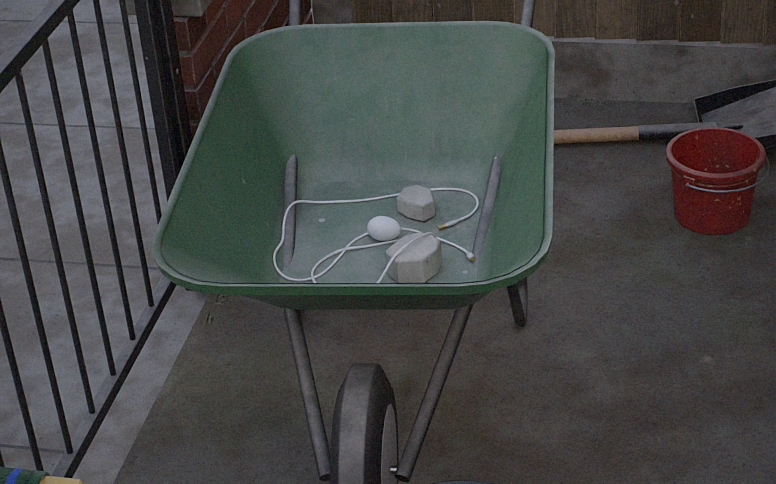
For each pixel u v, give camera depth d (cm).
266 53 287.6
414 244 259.0
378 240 270.0
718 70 366.7
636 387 283.3
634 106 373.5
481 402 282.9
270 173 278.1
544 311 305.3
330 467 231.0
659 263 316.5
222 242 249.6
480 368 291.4
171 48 290.1
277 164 282.6
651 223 329.4
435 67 286.9
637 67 370.7
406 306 243.0
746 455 265.5
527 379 287.6
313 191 285.6
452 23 286.7
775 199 334.0
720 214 320.3
